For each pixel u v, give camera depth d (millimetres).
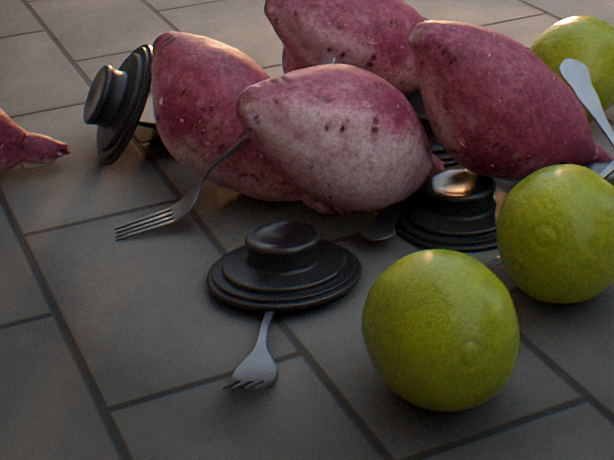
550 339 640
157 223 767
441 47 727
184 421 586
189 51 807
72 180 843
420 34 731
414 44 731
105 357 640
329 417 585
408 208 767
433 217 753
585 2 1175
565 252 629
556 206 635
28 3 1239
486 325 553
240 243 750
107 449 568
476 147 737
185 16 1180
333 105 701
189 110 780
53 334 662
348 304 680
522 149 737
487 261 708
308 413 589
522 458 552
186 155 786
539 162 750
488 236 736
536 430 570
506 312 564
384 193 727
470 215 748
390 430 574
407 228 749
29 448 571
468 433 570
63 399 606
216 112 775
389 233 732
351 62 810
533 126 734
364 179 708
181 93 787
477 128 731
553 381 605
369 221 771
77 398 607
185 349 644
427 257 580
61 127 932
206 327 663
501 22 1128
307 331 656
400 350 554
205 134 777
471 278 565
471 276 566
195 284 706
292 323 664
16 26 1170
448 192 750
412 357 551
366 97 711
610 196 649
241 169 777
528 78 736
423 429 574
